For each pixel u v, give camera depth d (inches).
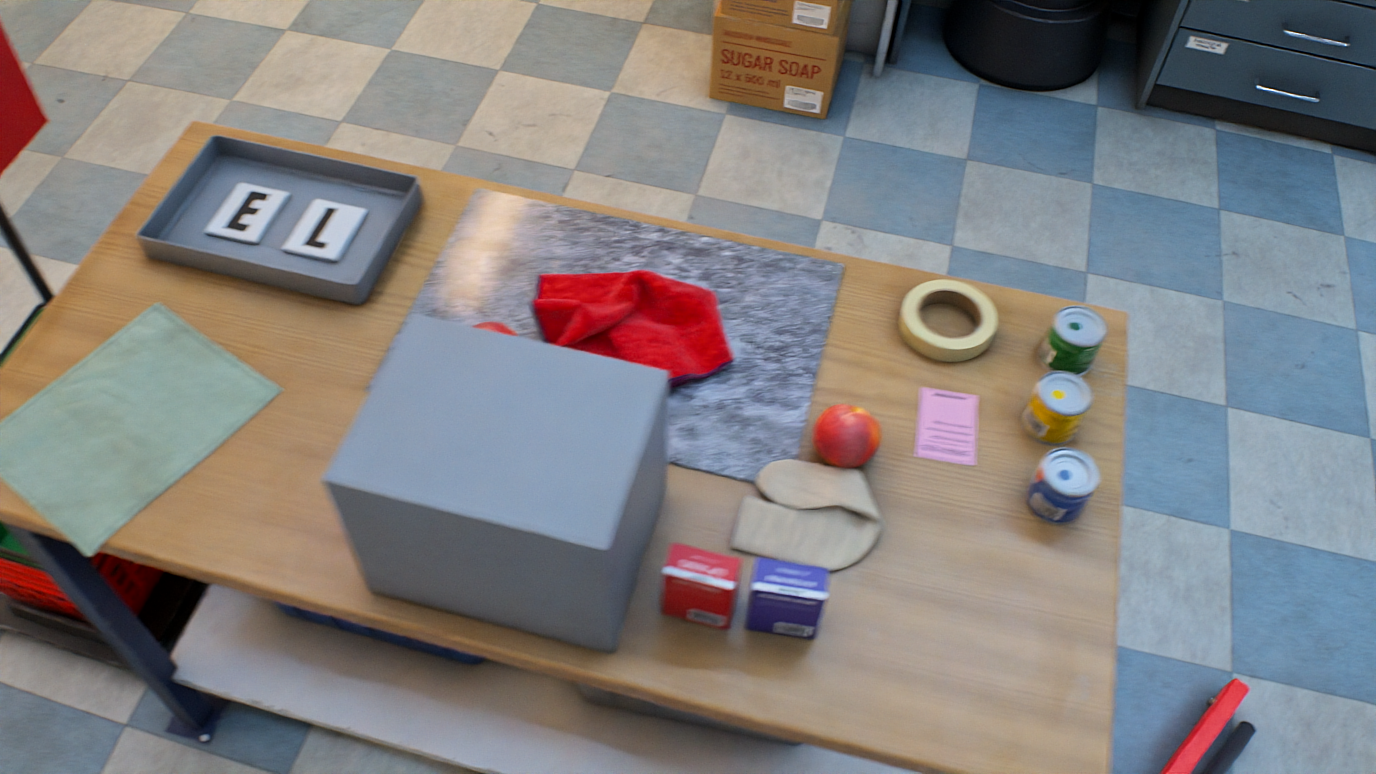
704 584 42.23
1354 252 101.37
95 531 46.76
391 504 38.69
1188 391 91.33
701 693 43.24
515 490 38.46
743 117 110.48
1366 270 100.05
